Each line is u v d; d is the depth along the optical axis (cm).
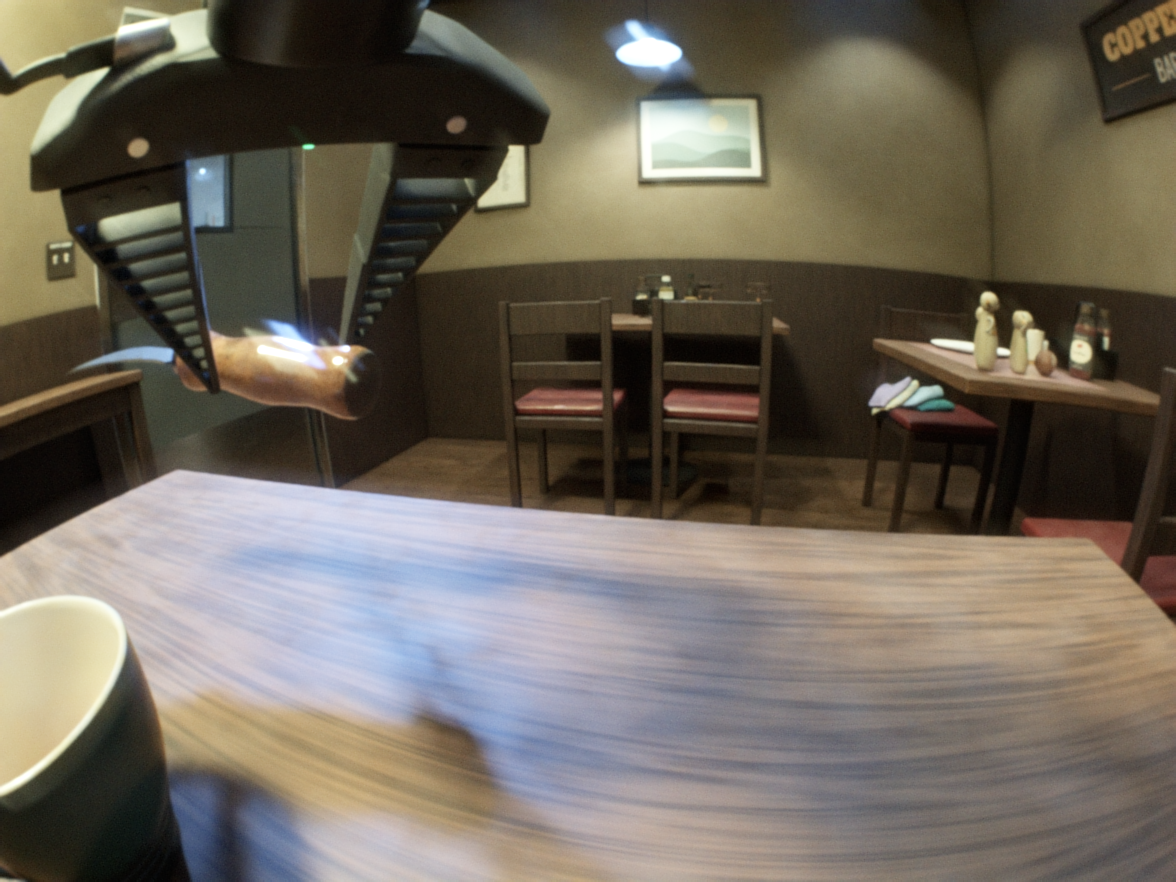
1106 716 11.8
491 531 31.2
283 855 10.5
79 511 115.2
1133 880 5.1
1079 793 9.5
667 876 10.9
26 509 94.5
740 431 176.0
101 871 5.5
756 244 254.6
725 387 281.1
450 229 17.8
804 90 220.1
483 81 11.5
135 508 34.3
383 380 285.3
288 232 205.2
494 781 14.1
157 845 8.0
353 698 17.3
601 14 230.0
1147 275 98.5
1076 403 79.2
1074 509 150.8
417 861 11.1
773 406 277.3
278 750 14.3
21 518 92.4
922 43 189.7
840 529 193.6
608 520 32.3
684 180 251.6
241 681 17.4
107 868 5.7
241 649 19.3
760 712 16.5
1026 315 88.9
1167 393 41.7
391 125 11.5
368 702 17.2
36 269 89.8
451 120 12.2
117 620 9.9
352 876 10.3
